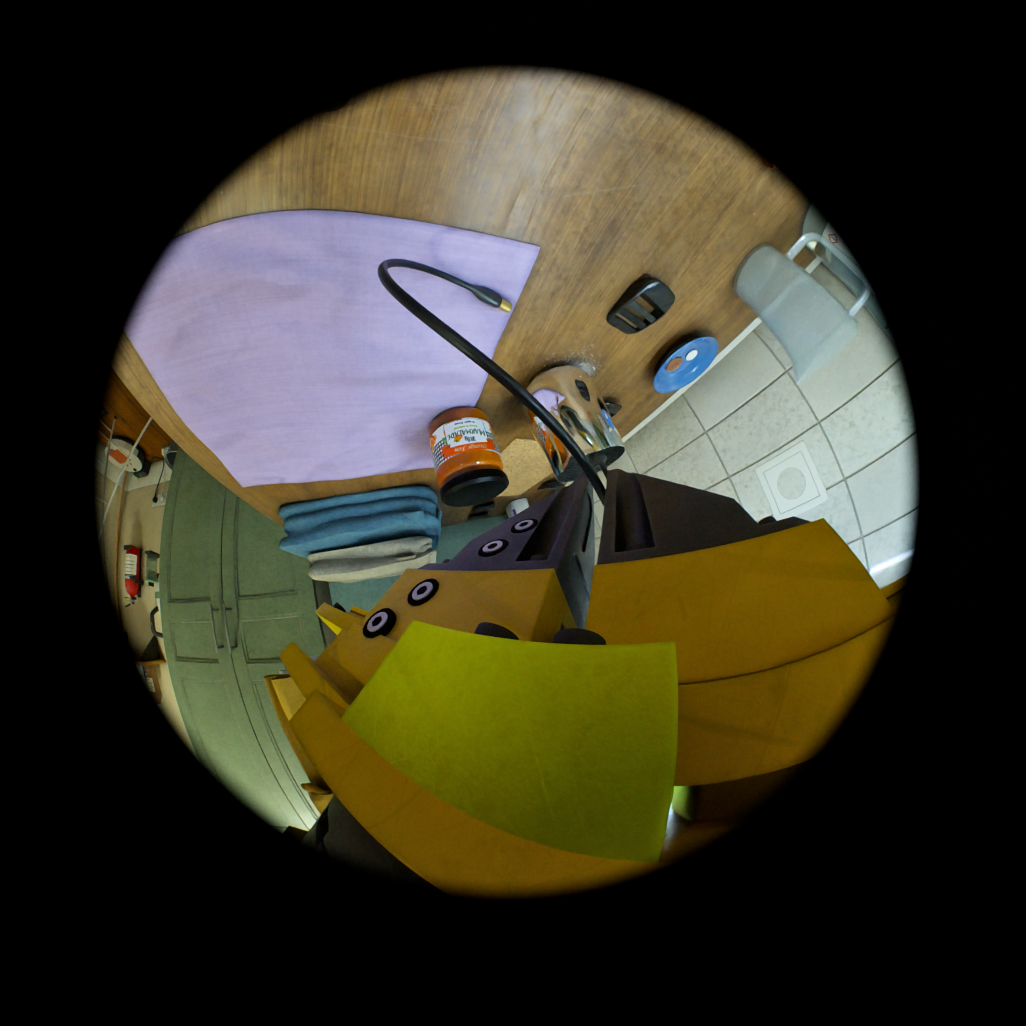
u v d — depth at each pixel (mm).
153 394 55
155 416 66
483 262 107
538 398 203
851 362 82
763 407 205
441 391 198
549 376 198
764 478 217
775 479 203
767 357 183
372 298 105
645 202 77
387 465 276
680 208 76
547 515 74
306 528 276
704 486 303
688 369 251
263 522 610
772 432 200
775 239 72
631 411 340
